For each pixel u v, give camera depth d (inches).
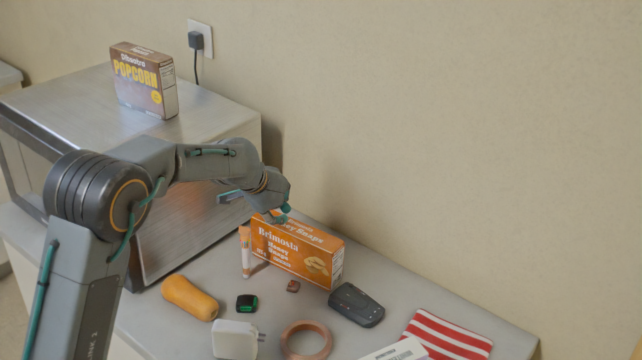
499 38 37.54
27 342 27.85
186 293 45.33
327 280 48.05
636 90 33.64
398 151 46.83
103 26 66.84
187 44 58.37
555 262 41.89
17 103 50.40
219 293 48.07
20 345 85.87
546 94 37.12
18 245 52.16
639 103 33.83
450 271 48.70
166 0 57.56
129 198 27.70
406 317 46.73
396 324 46.07
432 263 49.62
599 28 33.51
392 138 46.66
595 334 42.29
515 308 45.97
